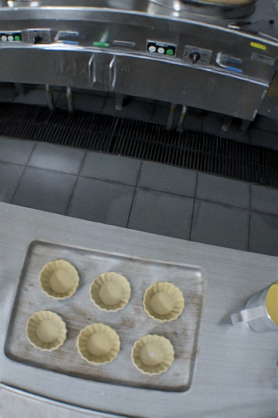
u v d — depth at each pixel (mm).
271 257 616
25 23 1133
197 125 1808
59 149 1681
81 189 1577
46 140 1713
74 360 507
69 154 1669
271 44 999
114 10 1022
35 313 518
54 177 1601
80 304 554
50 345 504
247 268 603
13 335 517
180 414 471
